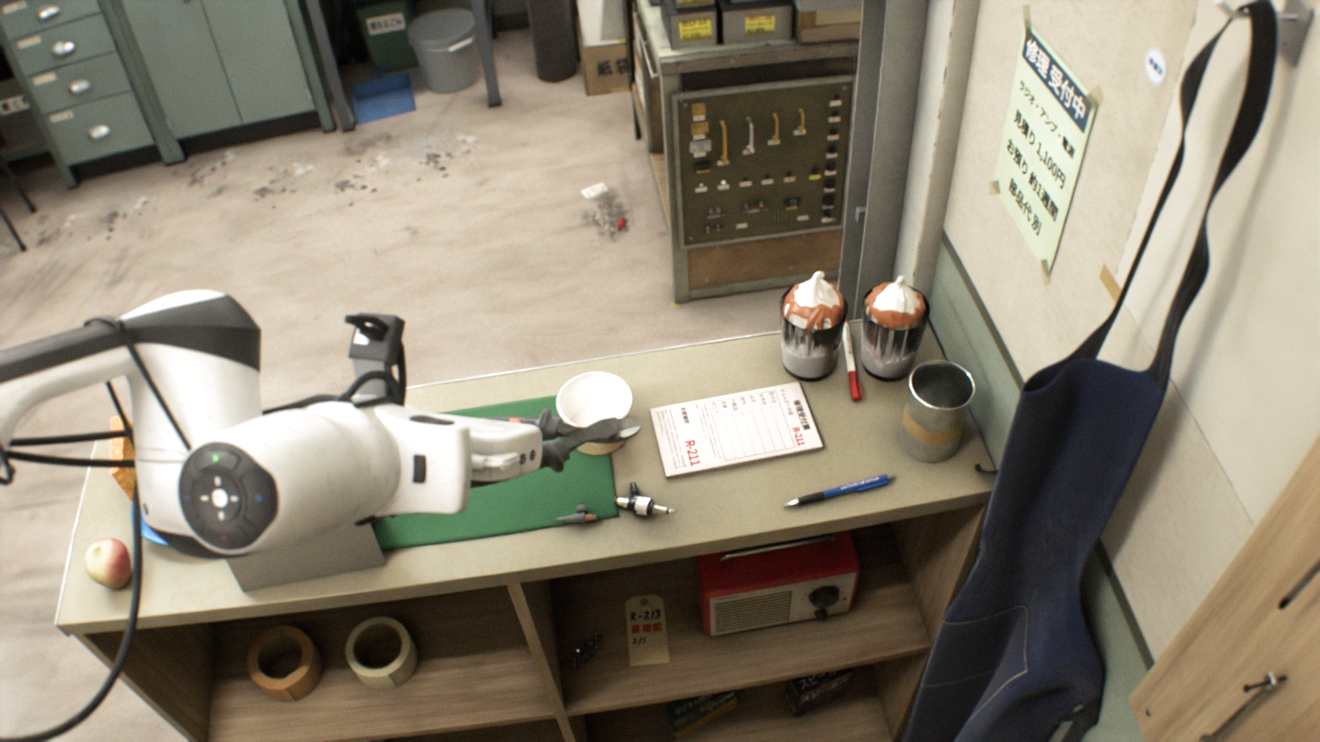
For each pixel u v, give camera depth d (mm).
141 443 621
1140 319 774
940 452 1141
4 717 1892
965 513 1225
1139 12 684
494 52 3646
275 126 3316
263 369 2589
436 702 1418
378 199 3062
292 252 2915
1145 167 726
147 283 2871
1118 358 823
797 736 1770
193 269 2898
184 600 1070
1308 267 546
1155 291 743
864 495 1131
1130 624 851
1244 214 606
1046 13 836
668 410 1222
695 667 1443
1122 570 859
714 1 2092
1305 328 558
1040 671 929
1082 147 819
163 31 2902
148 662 1238
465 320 2671
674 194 2392
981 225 1088
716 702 1748
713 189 2384
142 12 2832
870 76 1197
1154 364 677
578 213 2951
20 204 3253
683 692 1417
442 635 1495
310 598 1071
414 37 3397
